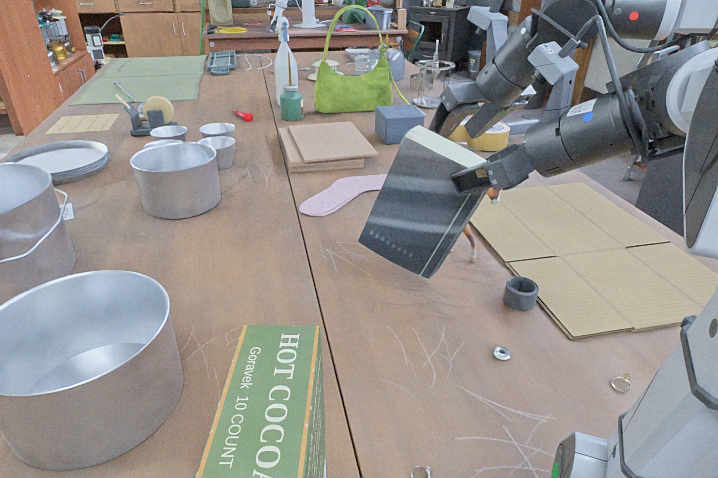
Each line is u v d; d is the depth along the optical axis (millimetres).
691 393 207
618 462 285
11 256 684
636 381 603
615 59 4064
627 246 867
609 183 3200
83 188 1075
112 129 1426
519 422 550
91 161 1153
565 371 617
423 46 5758
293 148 1222
